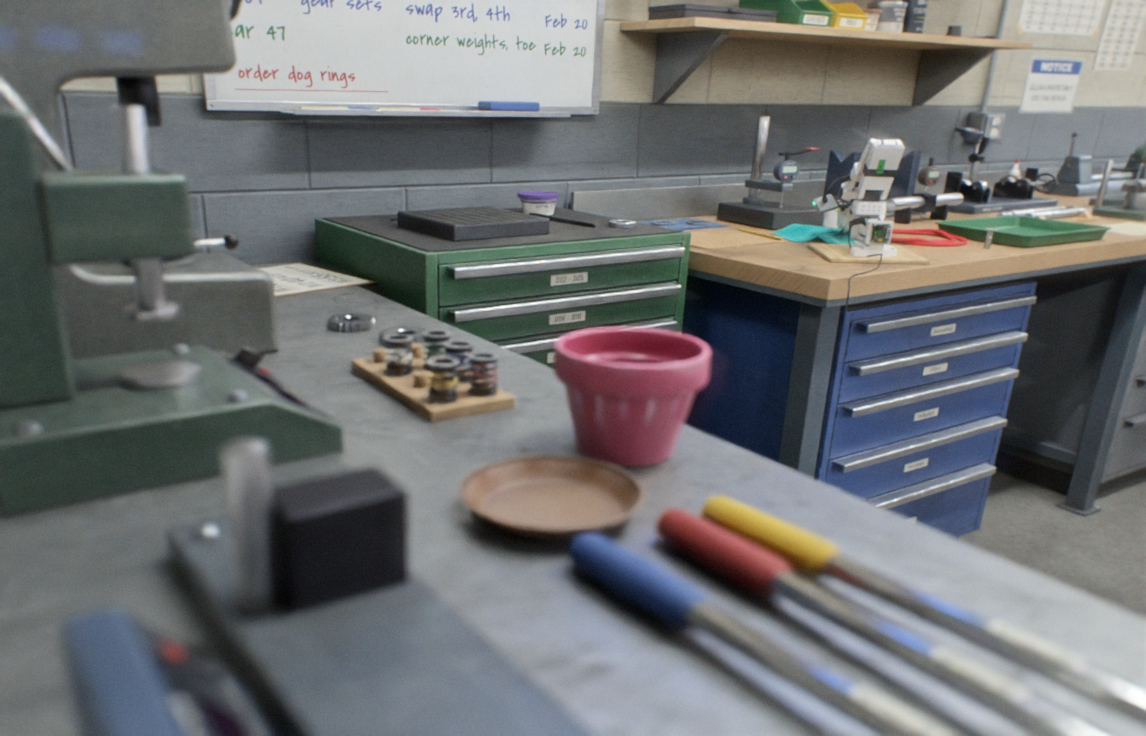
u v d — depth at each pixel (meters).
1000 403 2.160
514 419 0.992
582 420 0.868
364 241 1.679
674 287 1.782
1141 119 3.469
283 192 1.826
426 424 0.971
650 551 0.715
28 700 0.532
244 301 1.170
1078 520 2.528
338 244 1.779
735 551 0.660
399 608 0.582
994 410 2.155
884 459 1.928
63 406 0.809
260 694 0.533
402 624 0.565
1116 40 3.207
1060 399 2.636
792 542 0.679
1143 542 2.415
